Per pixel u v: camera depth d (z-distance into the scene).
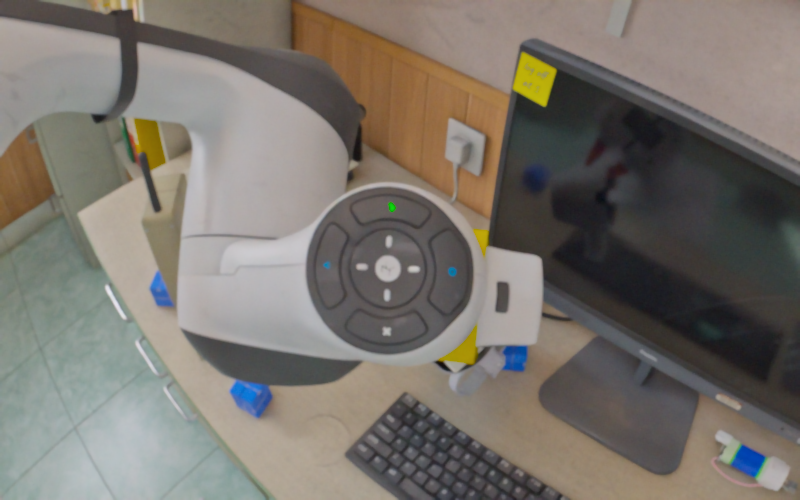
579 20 0.696
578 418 0.679
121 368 1.063
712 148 0.489
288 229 0.217
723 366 0.616
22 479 0.645
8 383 0.786
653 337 0.643
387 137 0.985
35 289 1.047
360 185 0.920
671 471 0.654
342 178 0.260
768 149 0.477
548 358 0.755
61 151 0.967
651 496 0.627
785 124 0.643
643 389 0.746
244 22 0.839
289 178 0.219
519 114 0.569
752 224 0.508
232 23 0.812
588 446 0.662
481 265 0.229
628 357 0.785
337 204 0.190
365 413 0.597
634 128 0.515
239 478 1.026
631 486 0.632
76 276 1.178
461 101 0.851
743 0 0.588
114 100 0.149
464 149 0.858
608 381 0.740
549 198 0.609
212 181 0.199
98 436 0.885
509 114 0.573
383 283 0.193
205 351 0.196
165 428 1.017
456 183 0.912
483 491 0.555
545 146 0.575
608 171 0.554
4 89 0.084
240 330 0.194
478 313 0.240
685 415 0.729
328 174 0.243
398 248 0.197
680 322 0.612
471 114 0.856
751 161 0.477
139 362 1.109
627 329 0.655
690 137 0.493
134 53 0.143
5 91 0.085
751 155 0.473
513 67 0.783
